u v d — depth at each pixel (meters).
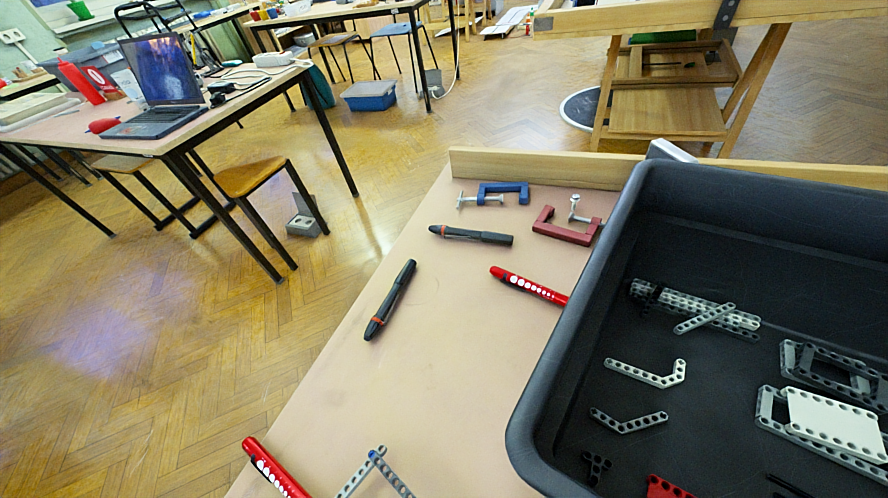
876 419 0.249
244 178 1.316
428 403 0.331
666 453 0.268
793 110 1.818
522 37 3.583
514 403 0.317
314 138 2.617
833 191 0.241
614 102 1.736
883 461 0.232
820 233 0.262
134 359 1.359
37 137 1.264
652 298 0.355
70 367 1.386
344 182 2.070
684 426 0.279
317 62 4.291
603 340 0.342
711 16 0.995
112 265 1.854
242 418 1.108
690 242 0.316
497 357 0.352
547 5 1.207
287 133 2.781
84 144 1.120
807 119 1.741
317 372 0.375
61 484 1.054
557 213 0.493
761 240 0.284
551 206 0.483
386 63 3.743
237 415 1.118
